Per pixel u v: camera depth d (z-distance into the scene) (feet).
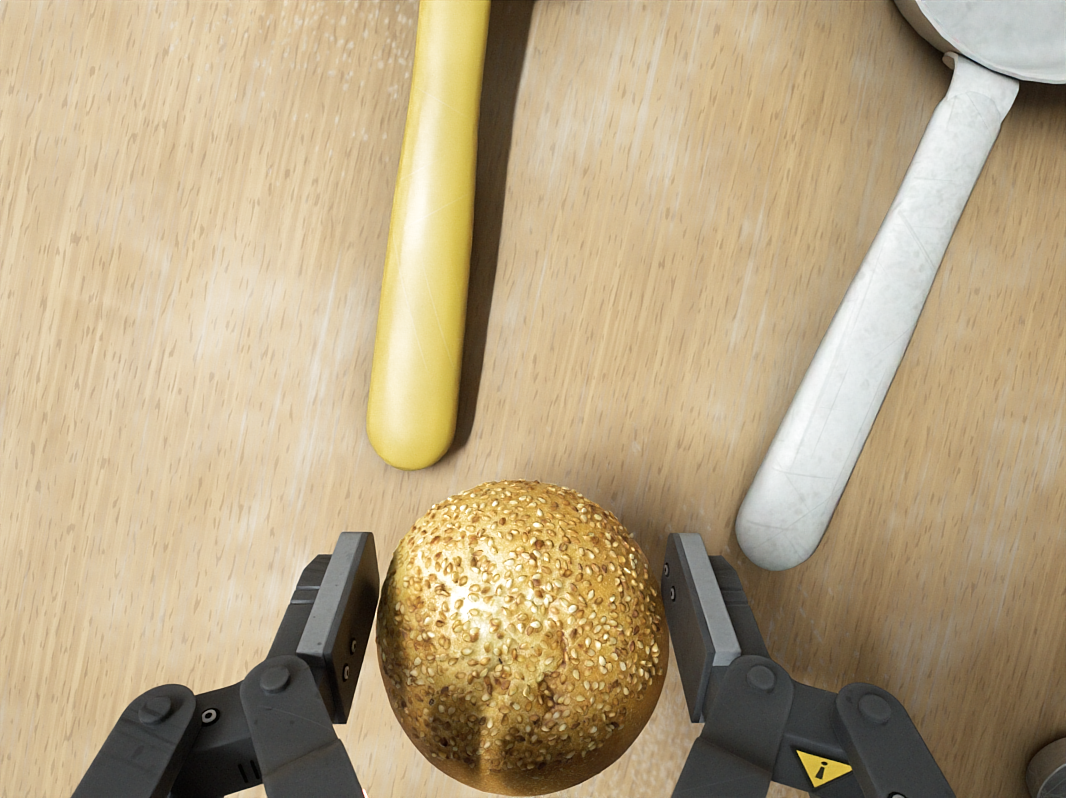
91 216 0.718
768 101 0.771
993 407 0.815
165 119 0.718
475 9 0.657
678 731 0.804
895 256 0.706
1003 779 0.844
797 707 0.383
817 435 0.734
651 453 0.783
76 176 0.714
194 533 0.745
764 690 0.371
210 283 0.732
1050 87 0.798
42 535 0.732
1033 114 0.798
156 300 0.728
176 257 0.727
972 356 0.809
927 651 0.825
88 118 0.712
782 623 0.808
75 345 0.724
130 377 0.730
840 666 0.817
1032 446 0.822
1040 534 0.829
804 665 0.813
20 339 0.719
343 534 0.491
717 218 0.774
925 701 0.829
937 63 0.785
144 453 0.736
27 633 0.736
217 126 0.723
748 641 0.426
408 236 0.684
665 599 0.521
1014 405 0.817
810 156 0.779
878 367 0.722
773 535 0.752
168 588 0.746
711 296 0.778
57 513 0.732
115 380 0.729
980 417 0.814
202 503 0.744
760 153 0.774
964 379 0.810
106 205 0.718
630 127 0.760
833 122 0.779
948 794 0.322
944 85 0.787
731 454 0.791
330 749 0.322
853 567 0.811
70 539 0.735
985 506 0.821
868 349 0.719
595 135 0.757
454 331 0.702
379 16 0.731
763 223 0.778
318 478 0.753
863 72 0.778
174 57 0.716
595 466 0.778
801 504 0.744
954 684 0.831
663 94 0.761
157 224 0.724
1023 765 0.846
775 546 0.753
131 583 0.743
